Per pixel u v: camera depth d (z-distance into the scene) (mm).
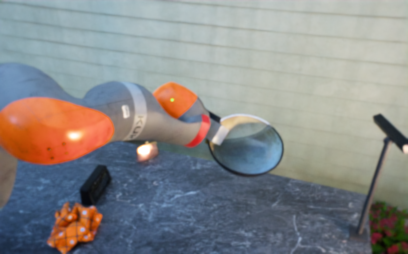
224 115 2290
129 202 1397
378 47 1811
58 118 587
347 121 2052
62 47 2426
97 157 1650
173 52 2177
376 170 1125
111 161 1625
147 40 2196
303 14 1842
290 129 2190
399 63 1815
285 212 1362
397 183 2148
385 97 1919
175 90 898
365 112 1992
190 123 870
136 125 766
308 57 1941
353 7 1755
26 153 580
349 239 1258
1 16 2451
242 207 1381
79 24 2290
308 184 1506
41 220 1315
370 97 1942
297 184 1504
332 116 2066
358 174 2198
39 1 2299
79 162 1616
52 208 1367
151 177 1529
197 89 2253
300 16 1851
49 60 2517
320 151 2201
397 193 2183
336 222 1325
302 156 2254
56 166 1590
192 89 2264
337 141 2131
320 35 1868
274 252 1202
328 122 2089
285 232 1277
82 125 616
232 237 1253
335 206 1396
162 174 1548
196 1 1976
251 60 2047
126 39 2239
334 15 1801
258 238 1251
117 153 1679
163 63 2239
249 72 2089
